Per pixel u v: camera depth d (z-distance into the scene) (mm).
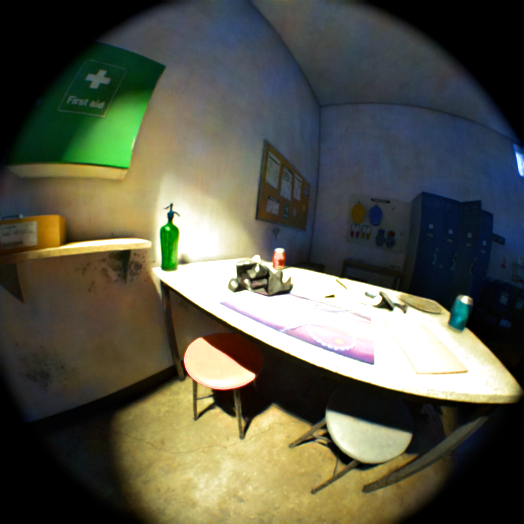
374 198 1874
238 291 486
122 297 524
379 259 1991
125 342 541
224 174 858
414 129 1195
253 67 657
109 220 423
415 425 402
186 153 615
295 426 588
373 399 347
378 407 312
